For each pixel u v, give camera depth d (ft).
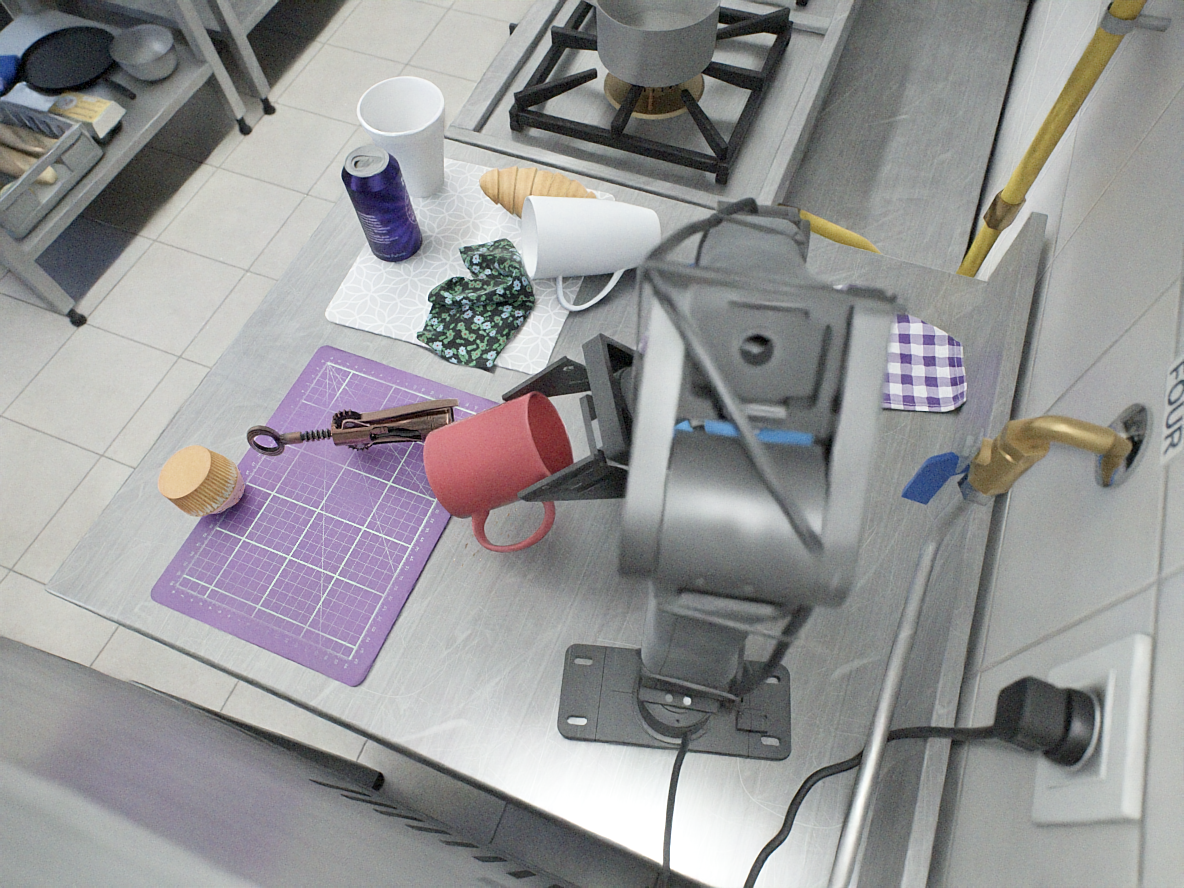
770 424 0.996
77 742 0.818
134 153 6.465
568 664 2.113
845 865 1.716
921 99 4.128
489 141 3.290
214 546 2.340
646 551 0.933
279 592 2.264
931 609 2.026
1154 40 2.129
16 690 1.017
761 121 3.345
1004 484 1.631
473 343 2.644
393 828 1.429
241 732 2.281
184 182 7.295
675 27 3.374
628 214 2.623
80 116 6.228
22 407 6.164
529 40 3.596
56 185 6.059
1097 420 1.622
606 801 1.982
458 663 2.159
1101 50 2.141
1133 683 1.134
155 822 0.605
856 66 4.271
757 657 2.139
